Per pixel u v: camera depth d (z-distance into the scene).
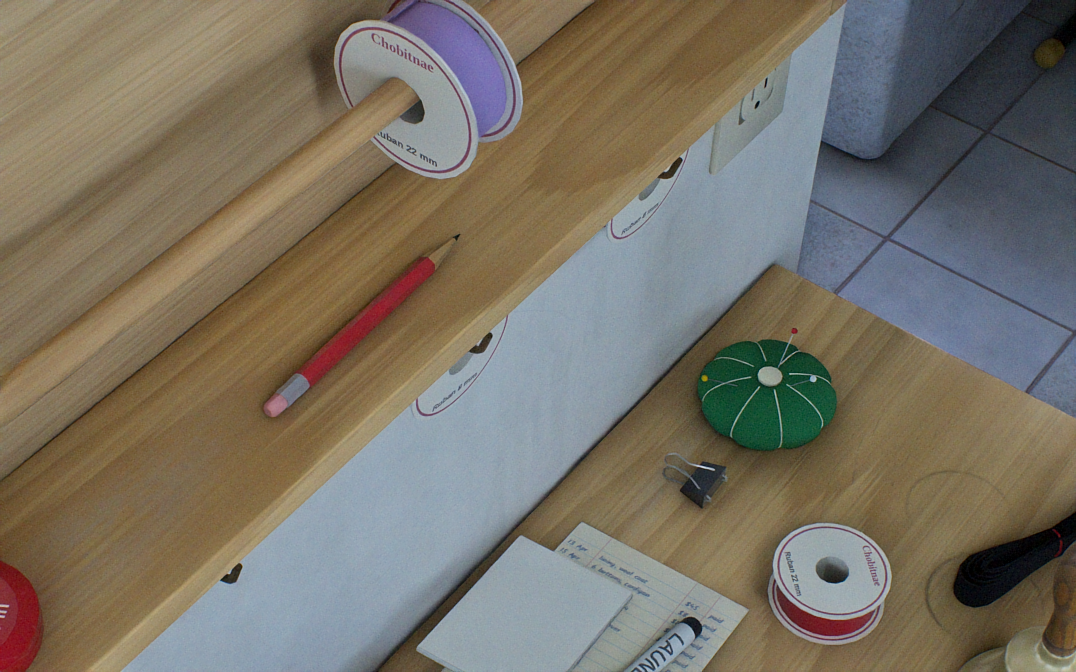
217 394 0.676
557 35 0.814
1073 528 1.052
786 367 1.107
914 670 1.011
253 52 0.648
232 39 0.635
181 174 0.648
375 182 0.751
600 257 0.990
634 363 1.104
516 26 0.786
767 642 1.020
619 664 0.991
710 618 1.024
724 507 1.079
